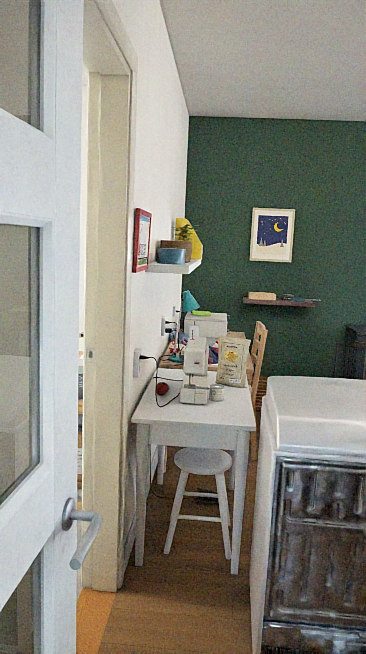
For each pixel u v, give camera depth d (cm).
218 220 492.9
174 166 371.9
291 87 380.4
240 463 227.5
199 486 322.8
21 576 66.5
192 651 190.7
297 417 165.5
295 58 321.5
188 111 463.8
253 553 213.1
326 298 496.7
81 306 425.2
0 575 60.1
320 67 335.3
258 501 203.4
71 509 83.8
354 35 282.4
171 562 244.2
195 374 271.2
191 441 229.2
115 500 214.5
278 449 159.9
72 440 85.0
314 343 504.4
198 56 326.0
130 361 226.7
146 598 218.4
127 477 236.0
